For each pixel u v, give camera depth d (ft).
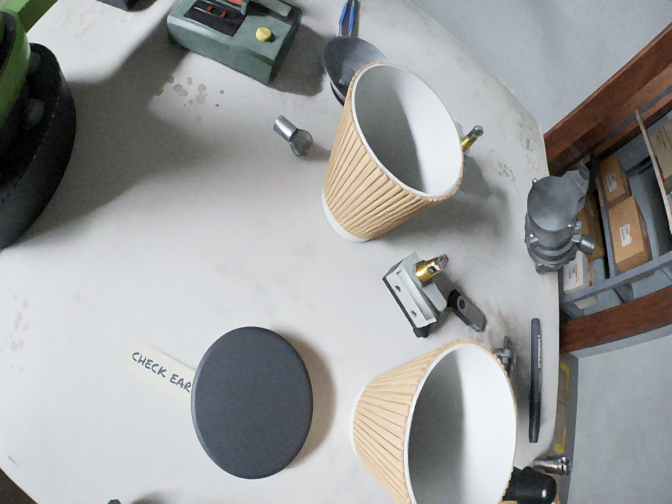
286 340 0.754
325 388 0.801
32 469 0.441
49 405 0.512
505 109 1.619
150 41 0.878
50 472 0.465
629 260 3.522
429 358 0.530
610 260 3.764
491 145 1.424
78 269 0.631
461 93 1.452
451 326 1.011
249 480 0.664
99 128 0.739
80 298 0.617
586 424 4.153
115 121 0.765
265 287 0.817
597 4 1.088
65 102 0.613
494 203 1.294
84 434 0.536
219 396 0.652
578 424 4.325
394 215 0.712
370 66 0.675
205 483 0.623
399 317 0.944
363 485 0.759
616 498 2.951
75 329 0.593
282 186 0.917
